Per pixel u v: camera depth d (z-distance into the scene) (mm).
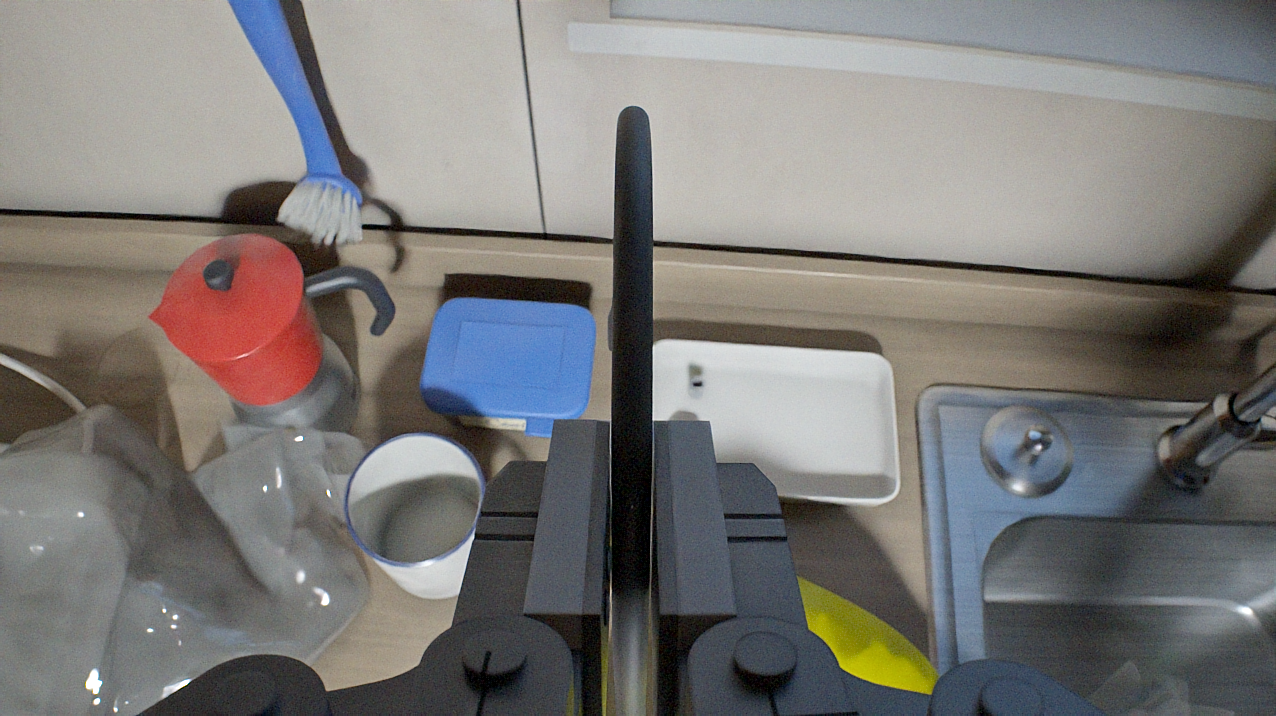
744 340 670
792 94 532
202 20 499
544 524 89
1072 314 664
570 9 487
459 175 613
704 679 69
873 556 591
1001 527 600
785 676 68
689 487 95
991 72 503
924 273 644
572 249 645
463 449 531
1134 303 645
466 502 599
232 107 563
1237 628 715
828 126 553
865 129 553
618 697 130
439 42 511
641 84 533
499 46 512
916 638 564
